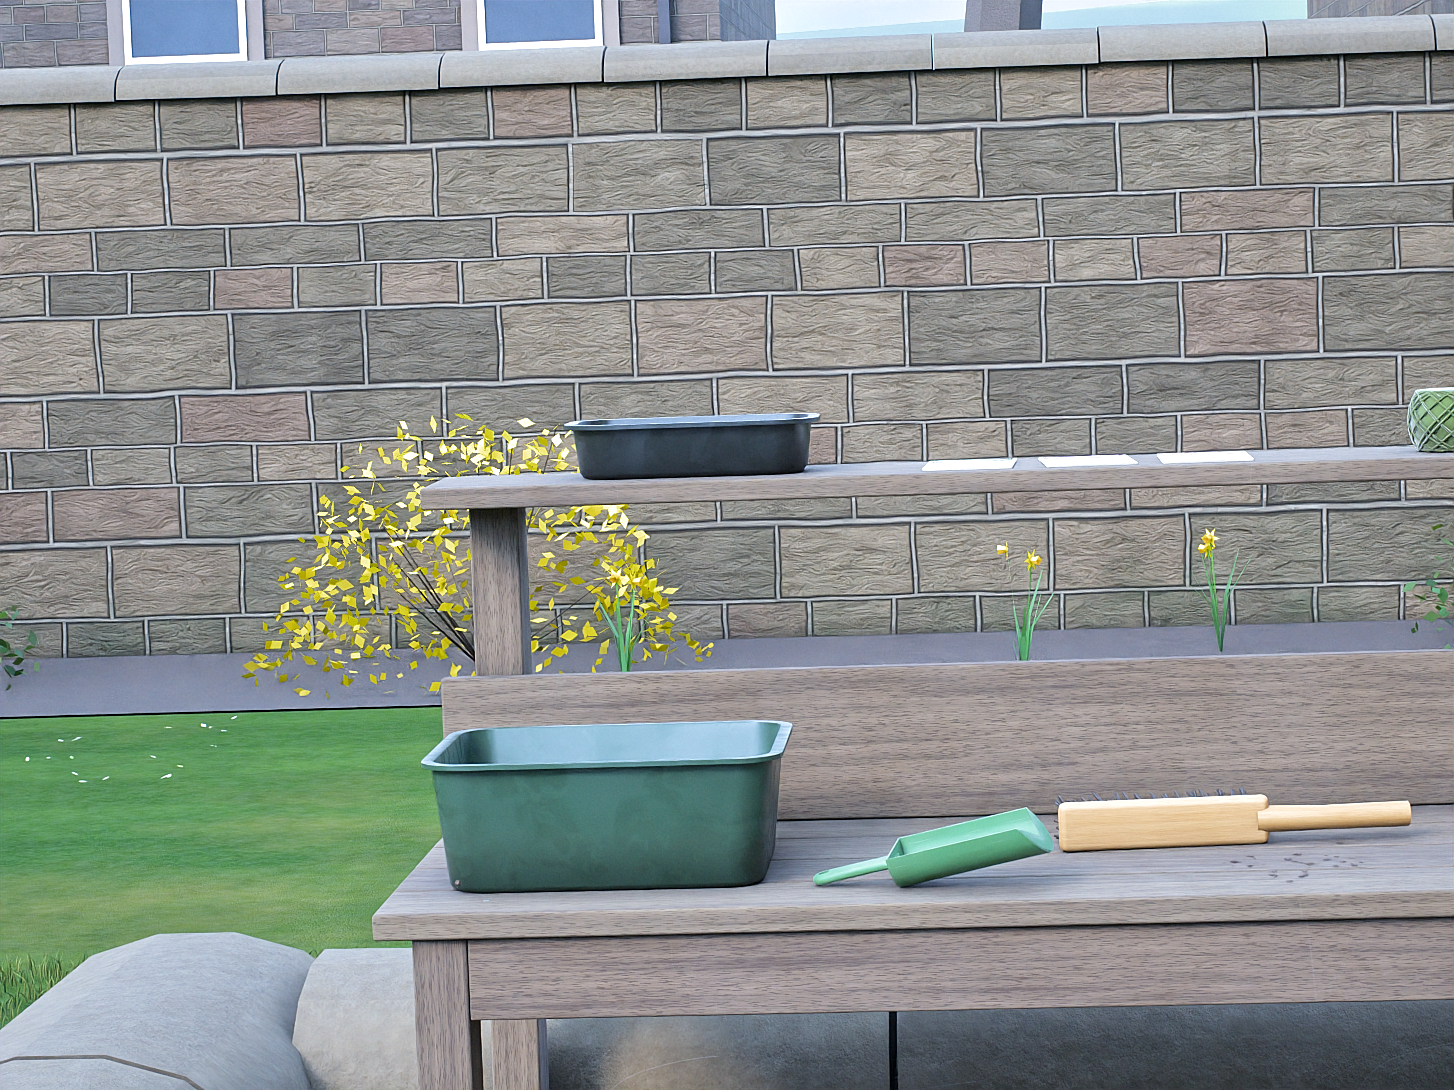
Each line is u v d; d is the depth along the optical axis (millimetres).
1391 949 2924
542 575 12578
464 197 12485
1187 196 12325
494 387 12534
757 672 3360
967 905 2936
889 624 12514
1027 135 12343
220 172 12533
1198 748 3339
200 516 12638
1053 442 12425
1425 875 2977
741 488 3269
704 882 3031
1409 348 12320
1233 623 12437
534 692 3374
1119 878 3013
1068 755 3347
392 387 12557
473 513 3382
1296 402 12360
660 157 12430
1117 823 3145
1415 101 12250
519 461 12550
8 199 12589
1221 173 12312
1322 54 12680
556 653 11336
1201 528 12416
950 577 12486
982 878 3036
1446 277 12292
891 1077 3548
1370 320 12320
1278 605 12421
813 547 12508
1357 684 3324
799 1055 3496
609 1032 3524
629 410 12510
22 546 12688
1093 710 3342
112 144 12549
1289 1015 3484
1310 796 3336
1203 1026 3480
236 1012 3524
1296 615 12420
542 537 12567
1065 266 12372
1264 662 3328
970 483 3255
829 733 3360
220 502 12630
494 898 3024
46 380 12634
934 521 12474
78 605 12693
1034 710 3346
